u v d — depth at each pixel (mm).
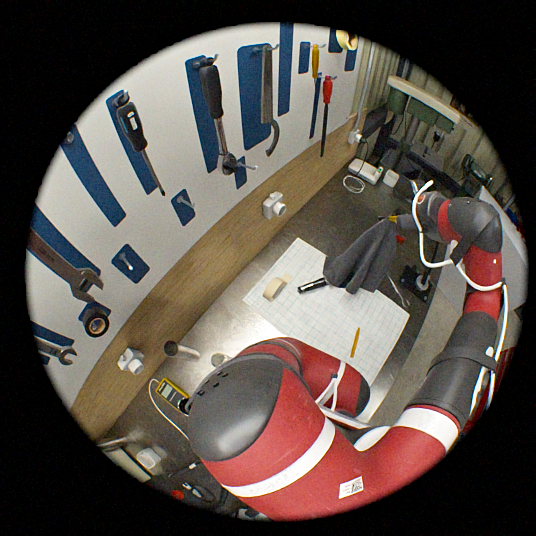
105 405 537
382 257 683
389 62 1012
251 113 411
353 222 1099
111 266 351
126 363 523
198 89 267
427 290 938
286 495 84
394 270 992
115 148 226
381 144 2189
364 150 2031
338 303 919
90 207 247
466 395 141
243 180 563
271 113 408
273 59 317
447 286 1805
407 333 866
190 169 393
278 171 717
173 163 347
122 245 353
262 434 106
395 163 1507
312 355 486
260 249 1006
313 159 877
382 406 1482
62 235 217
